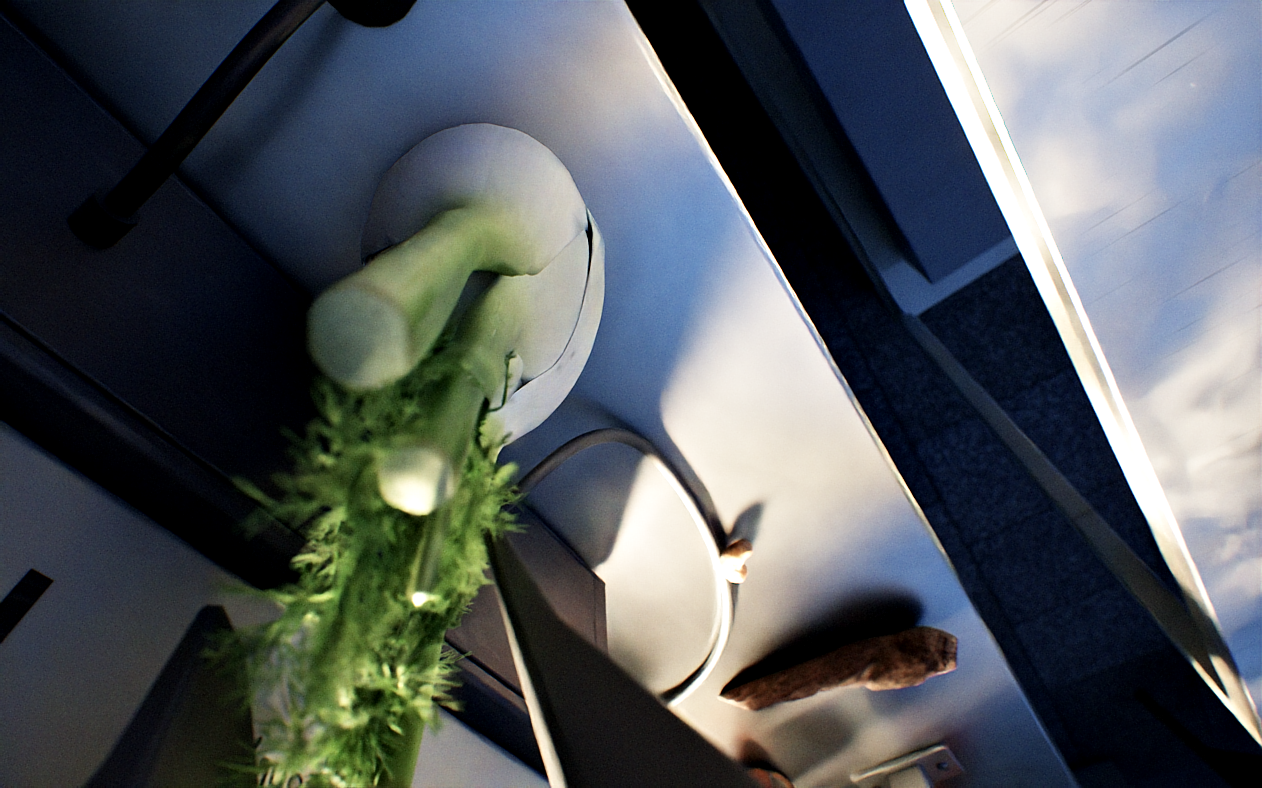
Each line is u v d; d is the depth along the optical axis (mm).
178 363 187
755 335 279
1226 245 279
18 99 186
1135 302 292
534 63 218
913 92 841
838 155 979
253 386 207
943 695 433
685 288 265
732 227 252
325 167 233
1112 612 1859
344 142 228
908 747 467
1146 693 2096
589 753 73
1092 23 230
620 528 336
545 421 297
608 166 237
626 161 237
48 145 187
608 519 332
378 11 205
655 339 277
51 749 133
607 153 235
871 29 799
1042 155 254
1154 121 250
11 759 127
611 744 73
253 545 185
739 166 1131
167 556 172
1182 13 230
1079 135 251
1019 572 1745
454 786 214
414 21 210
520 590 99
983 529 1649
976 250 964
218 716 96
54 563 150
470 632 236
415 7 208
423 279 86
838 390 296
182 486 173
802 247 1217
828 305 1285
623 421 299
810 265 1237
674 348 280
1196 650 592
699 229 252
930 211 928
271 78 217
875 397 1411
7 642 135
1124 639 1932
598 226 249
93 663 146
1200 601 424
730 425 304
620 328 273
